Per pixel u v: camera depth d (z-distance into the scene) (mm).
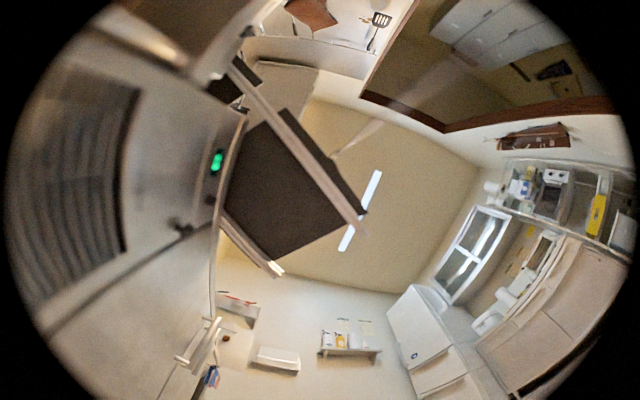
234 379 692
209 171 307
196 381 326
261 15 208
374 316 1895
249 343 1107
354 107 1692
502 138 870
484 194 1742
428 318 1202
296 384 798
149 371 116
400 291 2542
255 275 2118
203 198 321
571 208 524
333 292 2242
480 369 472
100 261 102
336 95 1495
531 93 973
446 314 1203
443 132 1464
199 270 373
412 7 241
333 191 416
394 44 1468
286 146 414
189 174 249
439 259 2185
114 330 87
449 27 661
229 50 236
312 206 457
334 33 571
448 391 453
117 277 128
